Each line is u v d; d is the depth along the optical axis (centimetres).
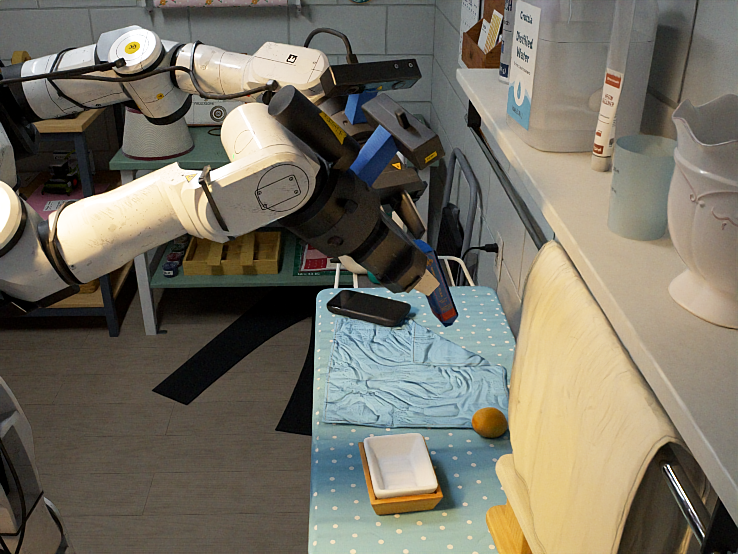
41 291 67.2
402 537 96.1
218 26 301.0
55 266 65.5
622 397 59.9
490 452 110.7
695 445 45.4
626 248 67.7
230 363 284.8
